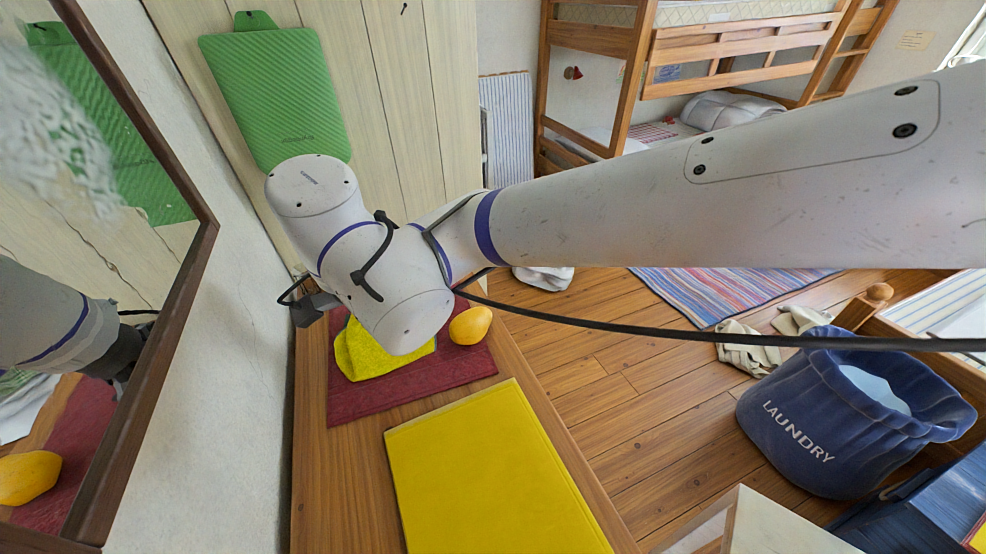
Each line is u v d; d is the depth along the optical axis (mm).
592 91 2855
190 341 415
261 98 619
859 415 1009
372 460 542
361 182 836
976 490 845
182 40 576
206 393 416
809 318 1735
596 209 268
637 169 248
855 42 2349
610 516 475
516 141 2685
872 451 1024
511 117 2579
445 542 450
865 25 2205
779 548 595
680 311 1942
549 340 1825
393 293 350
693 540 826
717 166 205
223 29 587
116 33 450
